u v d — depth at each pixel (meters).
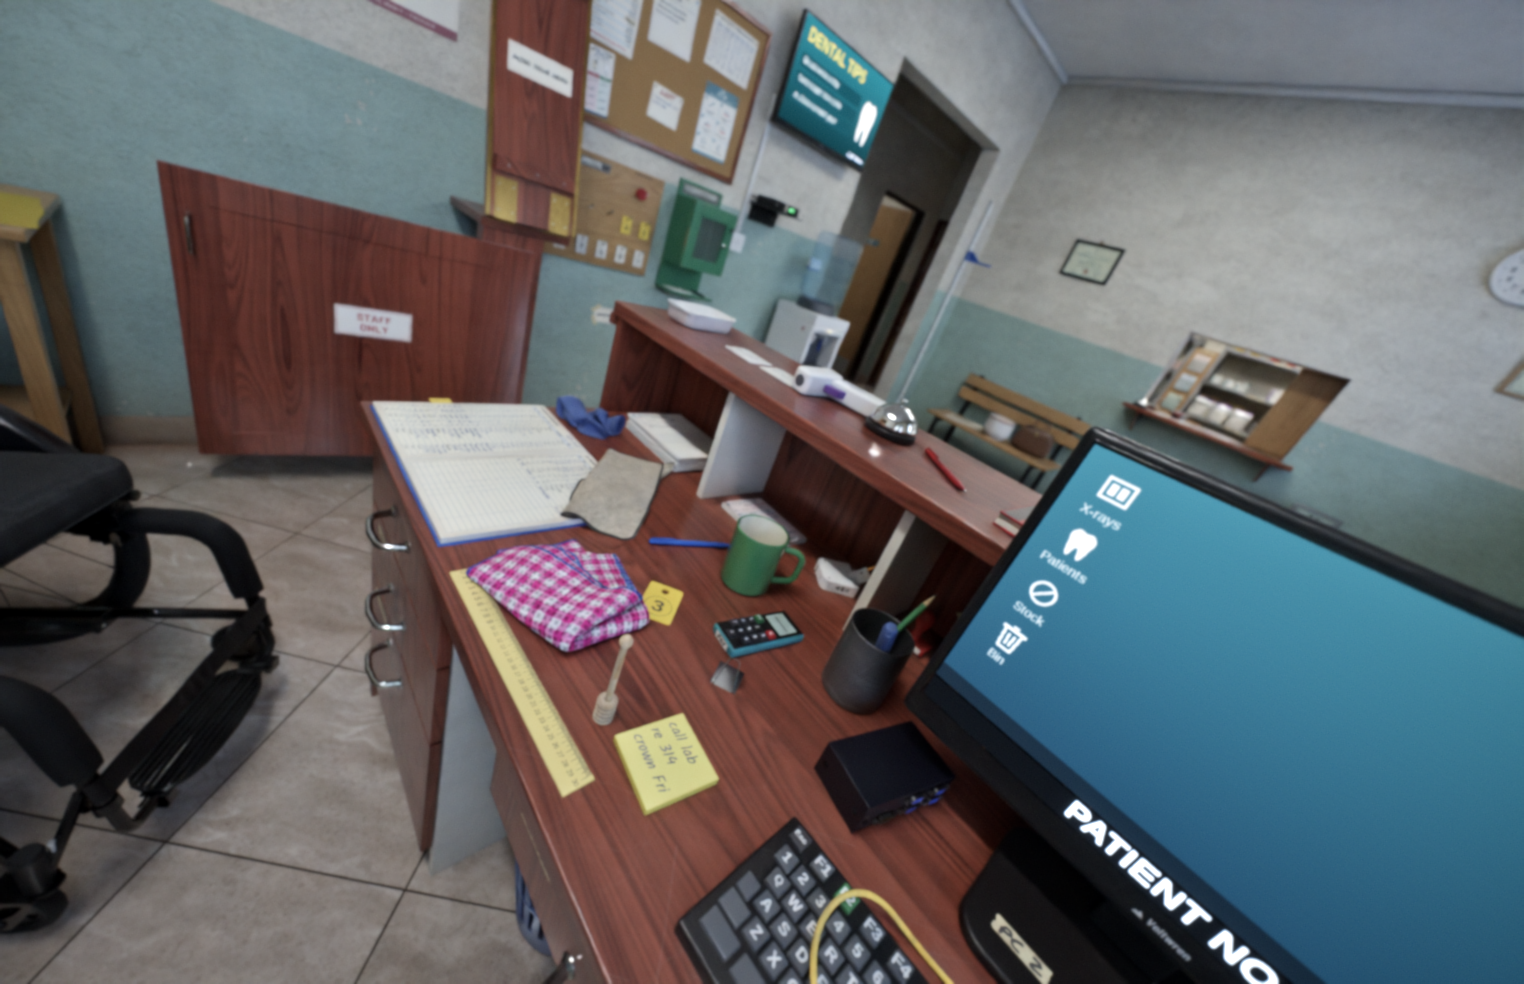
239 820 0.948
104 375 1.580
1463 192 2.600
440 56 1.676
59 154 1.331
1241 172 3.161
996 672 0.475
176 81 1.384
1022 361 4.123
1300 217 3.001
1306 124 2.958
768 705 0.595
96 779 0.736
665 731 0.514
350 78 1.578
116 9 1.275
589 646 0.588
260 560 1.455
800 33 2.277
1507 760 0.289
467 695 0.779
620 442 1.087
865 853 0.478
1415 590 0.311
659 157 2.274
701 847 0.438
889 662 0.588
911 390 4.782
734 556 0.744
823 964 0.377
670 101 2.170
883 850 0.486
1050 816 0.446
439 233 1.611
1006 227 4.136
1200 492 0.378
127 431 1.667
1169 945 0.391
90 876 0.830
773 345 3.173
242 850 0.914
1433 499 2.735
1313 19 2.443
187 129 1.437
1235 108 3.160
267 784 1.008
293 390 1.621
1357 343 2.882
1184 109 3.326
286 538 1.552
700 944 0.368
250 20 1.408
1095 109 3.662
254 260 1.422
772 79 2.410
